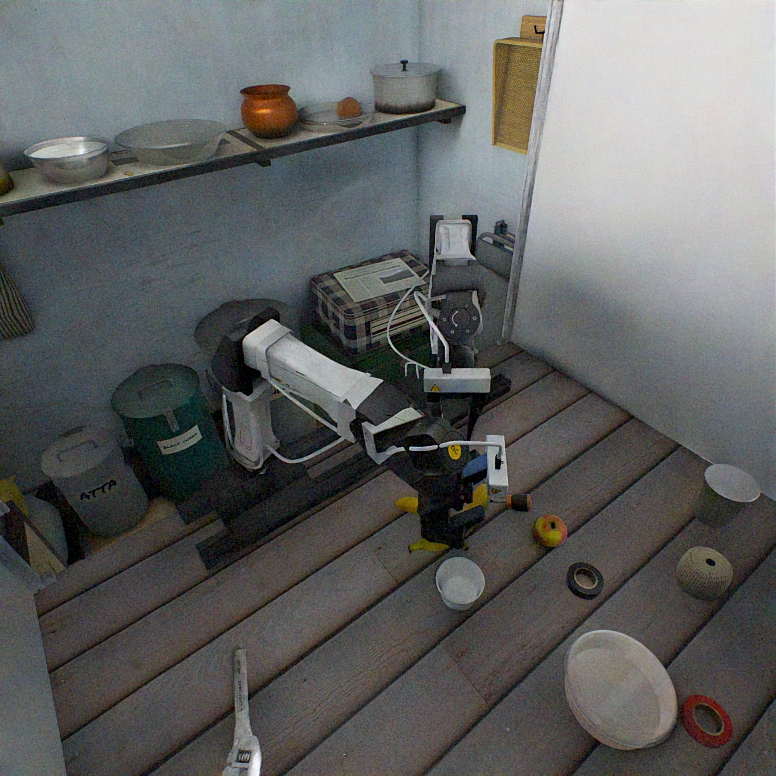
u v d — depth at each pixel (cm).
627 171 101.9
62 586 97.5
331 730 77.7
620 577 94.3
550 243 124.4
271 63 178.1
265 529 100.1
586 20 96.8
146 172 148.7
